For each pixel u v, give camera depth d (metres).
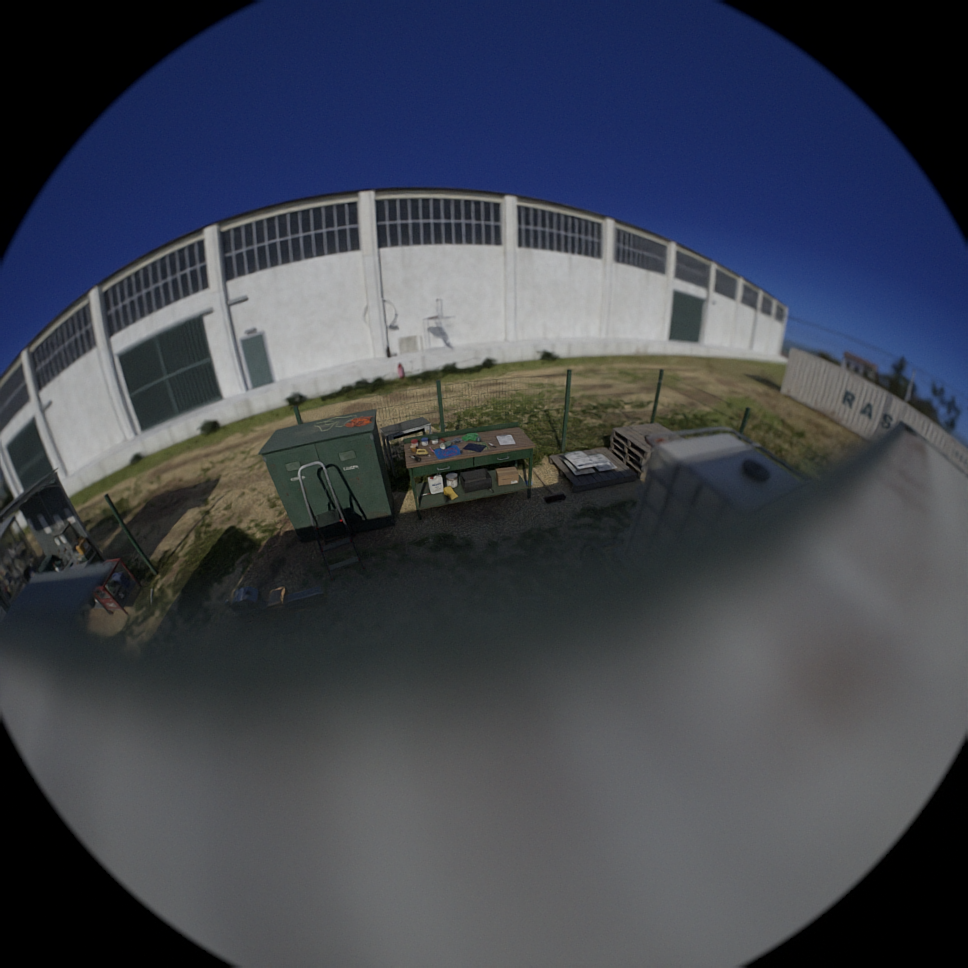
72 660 0.061
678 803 0.066
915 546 0.121
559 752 0.100
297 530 3.722
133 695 0.073
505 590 0.156
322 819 0.072
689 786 0.071
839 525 0.199
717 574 0.151
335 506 3.710
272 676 0.109
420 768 0.100
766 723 0.090
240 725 0.100
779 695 0.100
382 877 0.054
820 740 0.066
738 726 0.095
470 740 0.112
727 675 0.120
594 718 0.113
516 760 0.099
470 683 0.117
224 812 0.054
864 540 0.170
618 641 0.137
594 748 0.099
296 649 0.123
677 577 0.154
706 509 0.202
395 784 0.093
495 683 0.122
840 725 0.065
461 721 0.120
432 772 0.099
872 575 0.137
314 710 0.102
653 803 0.070
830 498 0.201
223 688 0.097
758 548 0.163
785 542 0.171
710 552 0.166
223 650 0.114
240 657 0.113
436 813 0.083
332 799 0.082
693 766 0.079
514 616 0.142
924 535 0.138
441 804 0.086
